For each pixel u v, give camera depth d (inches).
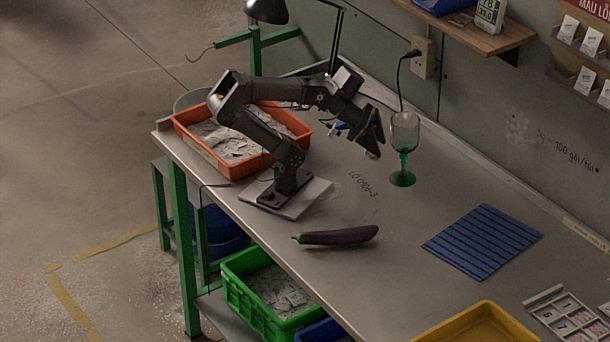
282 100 109.52
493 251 108.51
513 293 103.70
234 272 139.48
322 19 139.84
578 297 103.10
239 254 138.86
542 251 108.64
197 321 143.90
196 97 147.85
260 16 120.17
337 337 130.98
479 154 120.31
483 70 115.56
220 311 139.48
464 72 118.47
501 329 99.46
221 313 139.18
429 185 117.91
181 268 138.43
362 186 117.90
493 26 105.62
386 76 131.81
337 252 109.04
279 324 128.70
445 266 107.04
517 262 107.35
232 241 151.22
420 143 124.47
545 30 105.33
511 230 111.16
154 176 151.94
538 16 105.48
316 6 139.99
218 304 140.55
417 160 121.75
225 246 152.21
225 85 108.74
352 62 137.29
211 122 127.92
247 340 135.15
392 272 106.45
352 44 135.82
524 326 100.05
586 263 107.06
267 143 111.41
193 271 138.86
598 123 103.58
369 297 103.58
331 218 113.52
